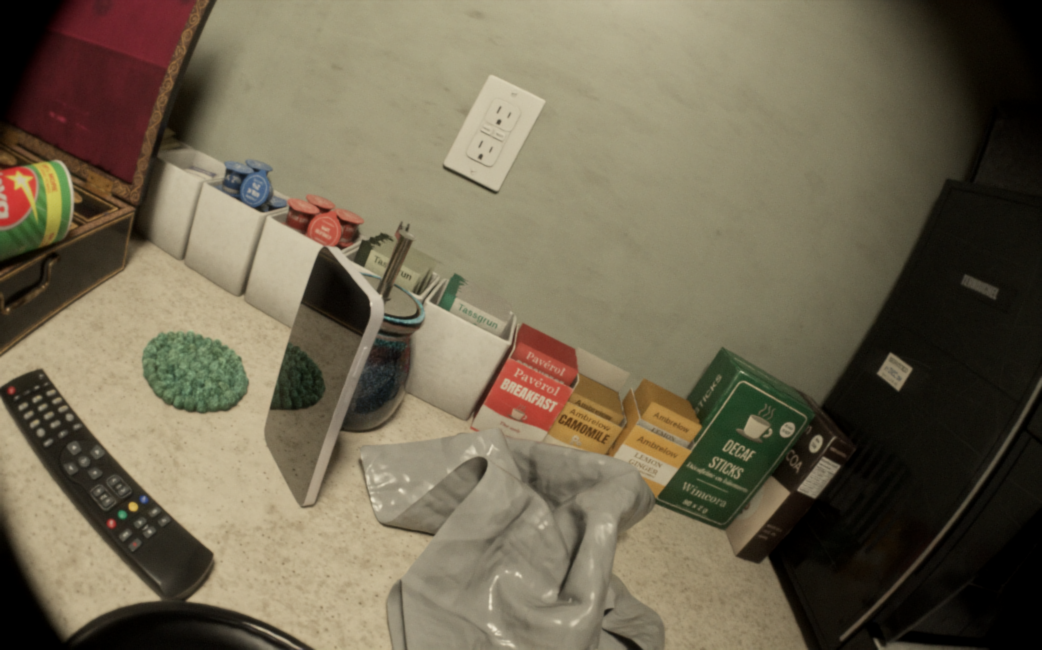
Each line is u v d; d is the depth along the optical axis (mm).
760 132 523
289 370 322
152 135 365
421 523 339
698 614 406
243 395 377
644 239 569
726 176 542
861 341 597
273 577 251
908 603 310
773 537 518
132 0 303
